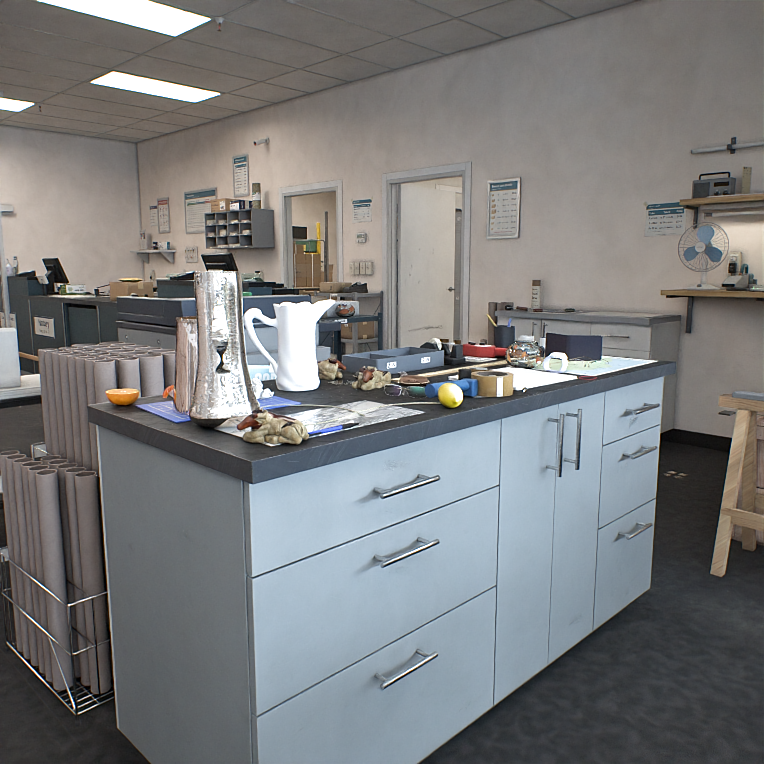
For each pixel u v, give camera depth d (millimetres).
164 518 1372
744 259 4386
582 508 1988
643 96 4719
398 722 1494
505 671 1787
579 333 4752
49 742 1778
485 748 1755
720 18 4325
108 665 1941
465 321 6027
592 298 5158
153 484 1389
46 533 1870
